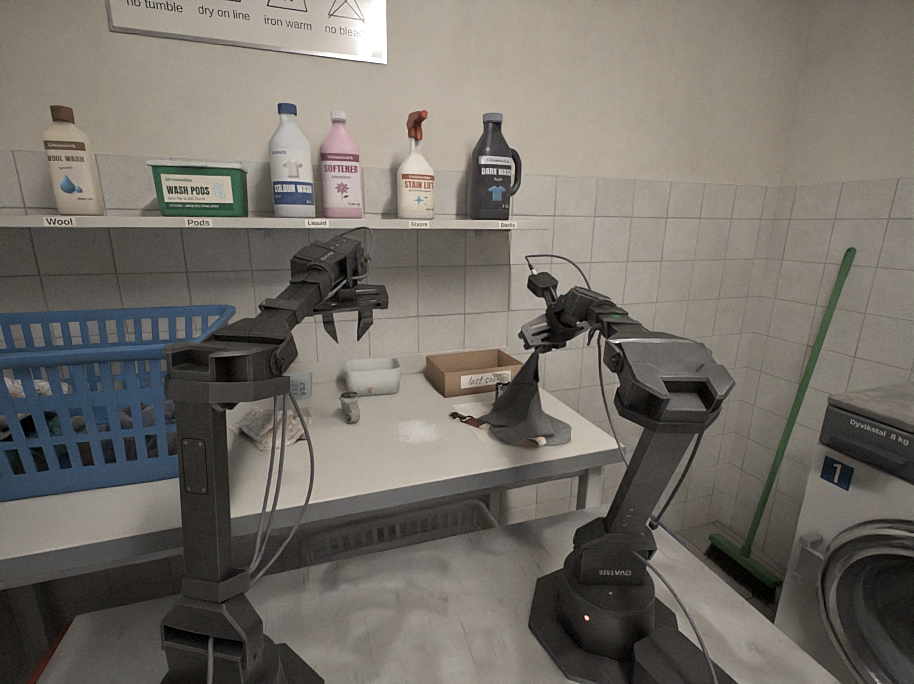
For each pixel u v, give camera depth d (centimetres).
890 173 139.0
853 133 147.4
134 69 101.0
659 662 53.1
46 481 73.1
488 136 114.7
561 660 57.9
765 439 183.1
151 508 71.4
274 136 97.5
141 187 106.1
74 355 66.7
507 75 128.1
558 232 144.7
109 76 99.9
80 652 59.3
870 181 143.4
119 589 127.2
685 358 44.7
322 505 73.8
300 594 68.9
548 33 128.9
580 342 158.1
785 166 168.6
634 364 43.4
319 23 109.8
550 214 142.3
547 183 139.4
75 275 106.2
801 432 169.4
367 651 59.8
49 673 56.5
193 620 44.7
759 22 150.8
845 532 99.7
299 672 56.0
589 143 141.4
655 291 163.4
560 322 80.7
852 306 150.6
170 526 67.2
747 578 167.1
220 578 44.2
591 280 153.3
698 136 154.0
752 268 176.2
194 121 106.9
